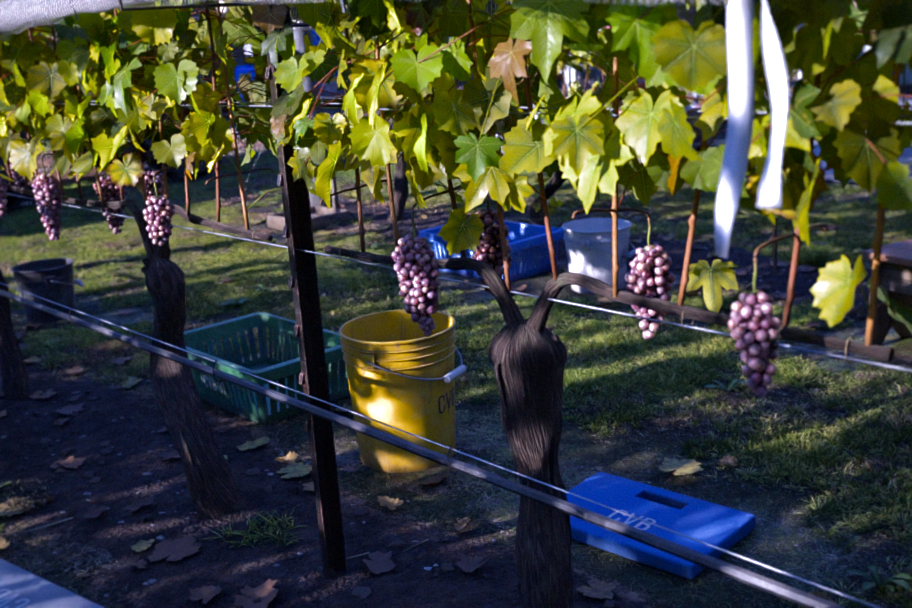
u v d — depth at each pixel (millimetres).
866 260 4541
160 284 2463
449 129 1468
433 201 6766
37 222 7047
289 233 2029
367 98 1491
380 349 2652
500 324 4003
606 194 6646
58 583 2307
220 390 3283
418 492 2634
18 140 2790
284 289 4713
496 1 1482
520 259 4936
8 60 2633
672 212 5831
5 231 6838
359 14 1498
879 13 1076
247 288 4839
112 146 2393
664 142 1179
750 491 2514
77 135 2399
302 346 2086
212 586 2202
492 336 3867
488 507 2528
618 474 2660
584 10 1233
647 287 1504
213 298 4667
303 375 2103
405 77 1428
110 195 2805
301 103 1772
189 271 5258
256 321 3689
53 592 2201
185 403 2542
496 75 1337
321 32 1629
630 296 1460
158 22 1918
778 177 897
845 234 5090
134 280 5148
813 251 4650
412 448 1786
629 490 2486
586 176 1303
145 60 2268
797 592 1272
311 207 6536
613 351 3593
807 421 2889
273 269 5155
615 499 2445
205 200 7494
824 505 2419
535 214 5372
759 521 2373
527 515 1678
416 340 2647
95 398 3433
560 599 1679
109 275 5242
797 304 3987
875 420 2841
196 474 2506
